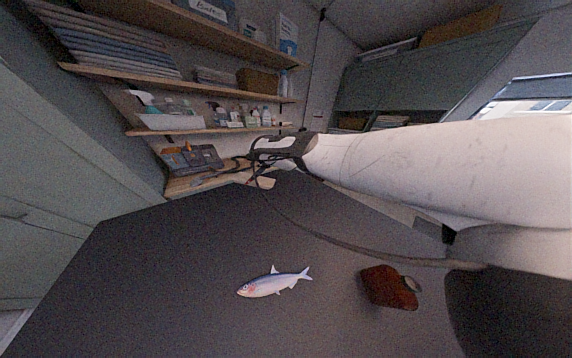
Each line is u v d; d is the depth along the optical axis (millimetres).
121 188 573
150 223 534
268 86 915
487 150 59
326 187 871
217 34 622
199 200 686
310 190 827
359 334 283
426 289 365
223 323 290
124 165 527
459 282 60
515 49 1028
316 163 152
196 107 901
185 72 766
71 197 494
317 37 1096
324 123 1990
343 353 260
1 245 461
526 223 60
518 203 55
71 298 317
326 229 545
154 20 545
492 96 1249
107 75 490
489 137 61
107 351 250
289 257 431
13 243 476
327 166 142
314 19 1015
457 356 262
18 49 340
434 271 410
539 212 53
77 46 433
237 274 379
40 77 361
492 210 62
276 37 797
